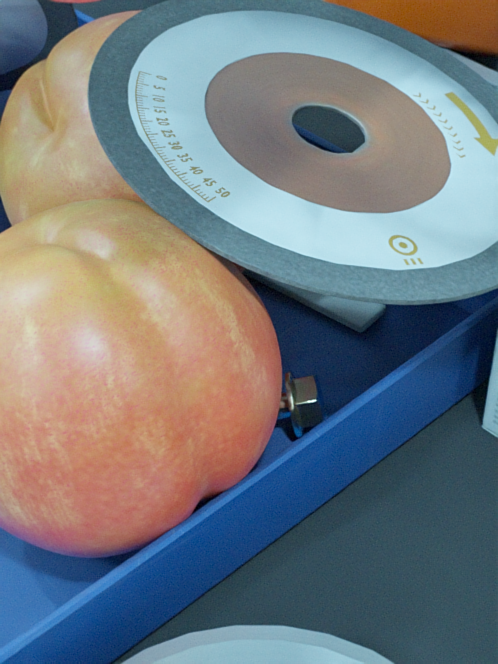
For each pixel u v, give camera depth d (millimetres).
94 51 391
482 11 539
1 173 407
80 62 391
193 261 329
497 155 390
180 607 350
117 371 312
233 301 333
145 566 330
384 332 432
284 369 419
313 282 334
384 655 346
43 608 351
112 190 382
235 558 358
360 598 359
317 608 357
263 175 358
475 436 404
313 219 350
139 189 342
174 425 319
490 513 382
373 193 364
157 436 317
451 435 404
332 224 351
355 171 369
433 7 539
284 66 395
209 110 371
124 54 380
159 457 319
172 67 381
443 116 397
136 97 367
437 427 406
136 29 389
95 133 383
